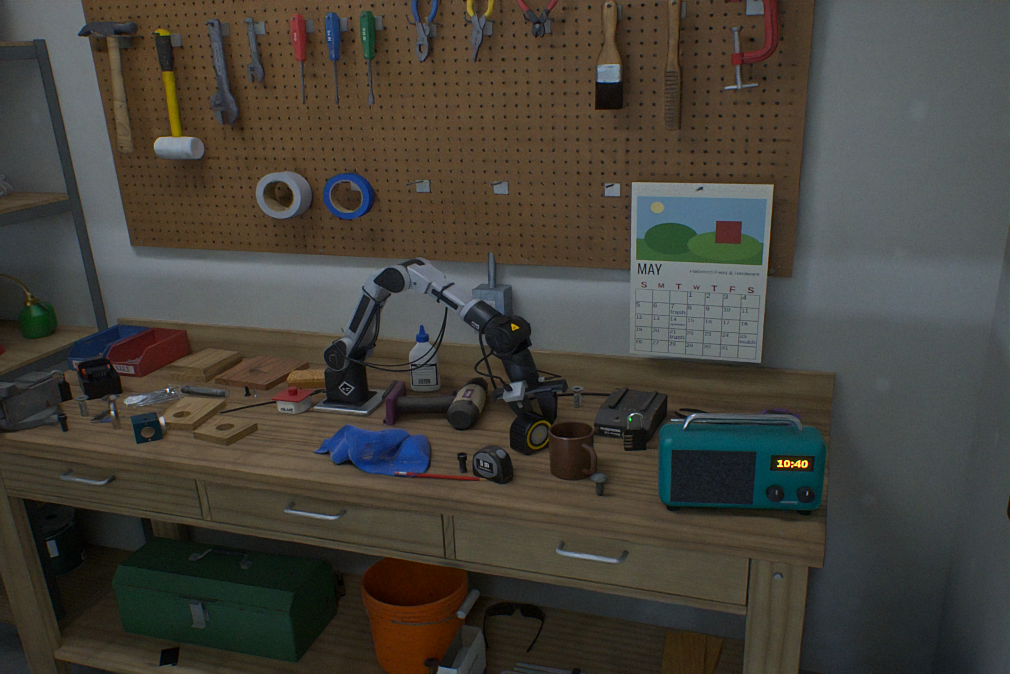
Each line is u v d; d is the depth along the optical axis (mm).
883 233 1774
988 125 1647
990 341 1769
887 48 1653
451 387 2120
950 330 1801
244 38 2031
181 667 2152
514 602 2355
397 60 1935
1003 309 1673
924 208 1733
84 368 2151
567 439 1621
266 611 2116
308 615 2186
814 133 1746
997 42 1595
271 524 1815
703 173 1817
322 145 2068
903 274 1790
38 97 2303
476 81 1897
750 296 1848
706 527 1485
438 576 2218
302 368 2254
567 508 1560
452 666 1959
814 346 1901
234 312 2357
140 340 2381
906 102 1676
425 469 1707
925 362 1840
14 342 2414
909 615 2060
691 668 1984
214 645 2212
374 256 2132
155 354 2289
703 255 1848
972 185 1692
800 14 1656
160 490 1881
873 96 1690
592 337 2057
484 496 1611
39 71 2273
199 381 2209
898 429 1909
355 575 2499
